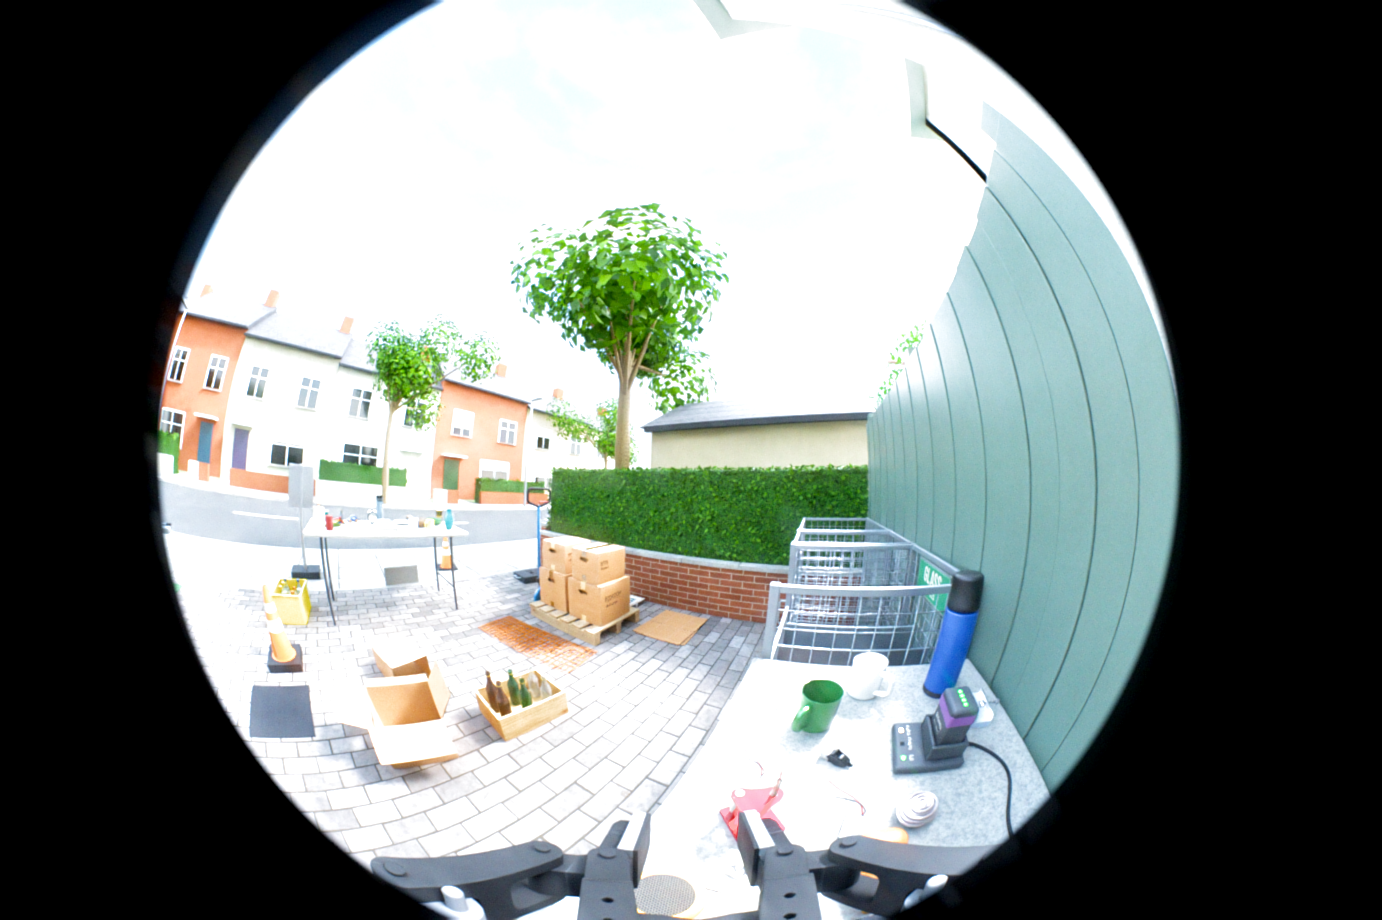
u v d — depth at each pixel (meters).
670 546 2.986
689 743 0.927
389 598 1.691
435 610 1.820
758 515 2.596
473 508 10.001
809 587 0.595
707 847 0.117
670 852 0.111
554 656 1.609
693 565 2.673
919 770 0.131
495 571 3.241
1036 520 0.229
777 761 0.261
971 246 0.297
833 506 2.279
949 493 0.645
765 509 2.571
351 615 1.151
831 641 0.833
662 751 0.870
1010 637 0.218
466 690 1.023
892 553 1.269
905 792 0.109
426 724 0.512
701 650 1.869
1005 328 0.284
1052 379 0.173
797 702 0.404
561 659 1.604
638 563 2.963
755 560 2.554
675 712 1.170
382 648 0.872
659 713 1.157
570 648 1.771
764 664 0.566
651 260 4.002
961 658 0.266
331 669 0.555
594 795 0.570
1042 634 0.130
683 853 0.109
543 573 2.317
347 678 0.589
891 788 0.130
